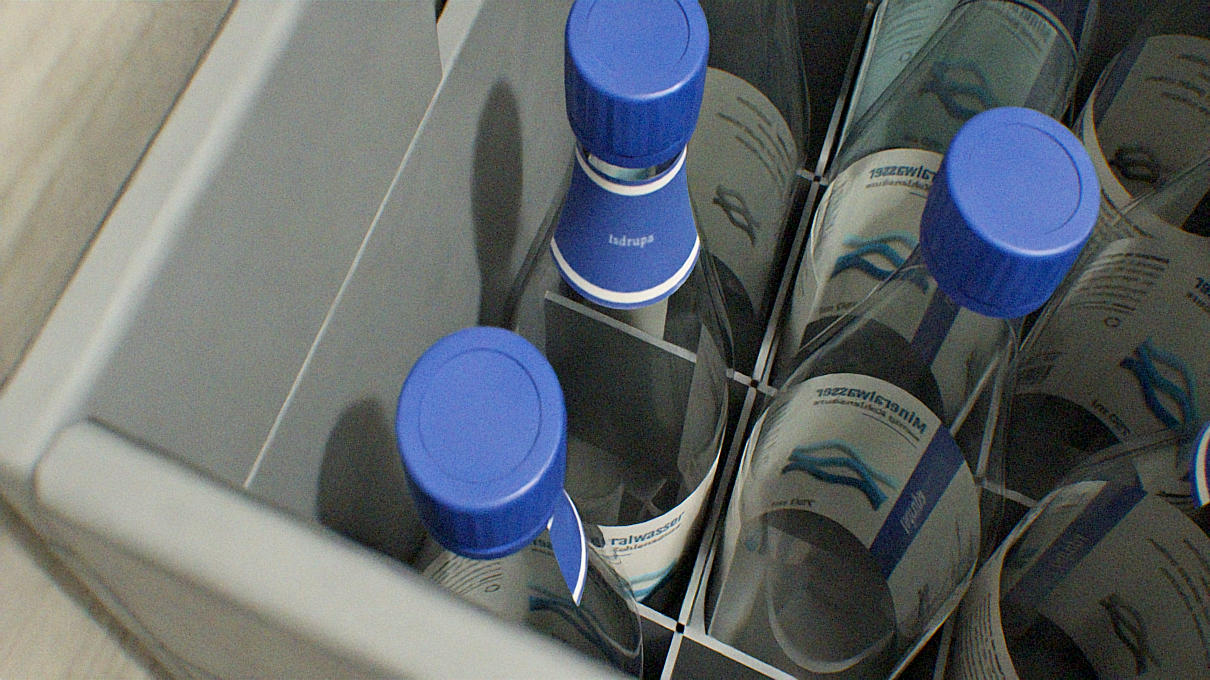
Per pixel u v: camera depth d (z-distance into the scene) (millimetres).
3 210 175
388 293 275
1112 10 461
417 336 306
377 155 244
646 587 420
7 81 167
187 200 175
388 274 271
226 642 180
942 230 242
